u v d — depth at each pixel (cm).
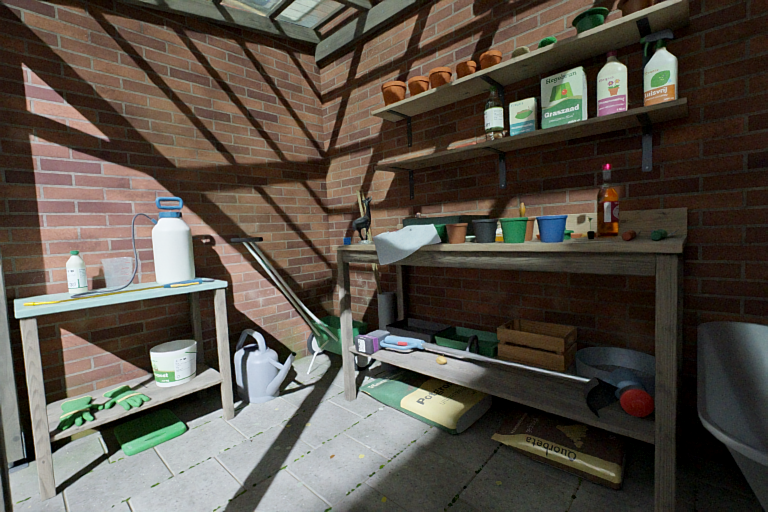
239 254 217.8
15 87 145.8
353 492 120.7
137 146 177.7
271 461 139.4
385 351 174.5
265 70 229.8
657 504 96.1
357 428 159.8
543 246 109.4
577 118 137.2
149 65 181.3
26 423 149.1
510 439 137.2
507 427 147.4
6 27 143.8
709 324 108.9
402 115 204.1
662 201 131.8
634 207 137.9
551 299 162.0
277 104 236.5
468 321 193.0
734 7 115.2
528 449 131.6
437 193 200.2
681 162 127.3
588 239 124.3
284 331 242.1
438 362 153.5
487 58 158.0
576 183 151.2
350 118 244.5
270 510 114.5
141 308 179.6
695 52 122.4
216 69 206.4
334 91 253.7
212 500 120.1
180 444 153.8
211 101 204.5
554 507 110.5
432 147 200.0
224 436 158.3
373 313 244.2
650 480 119.9
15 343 146.5
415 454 139.5
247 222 221.5
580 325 154.5
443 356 153.9
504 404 174.8
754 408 92.0
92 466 141.4
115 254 171.4
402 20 207.3
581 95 135.6
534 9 157.1
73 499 123.6
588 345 153.0
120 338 173.2
